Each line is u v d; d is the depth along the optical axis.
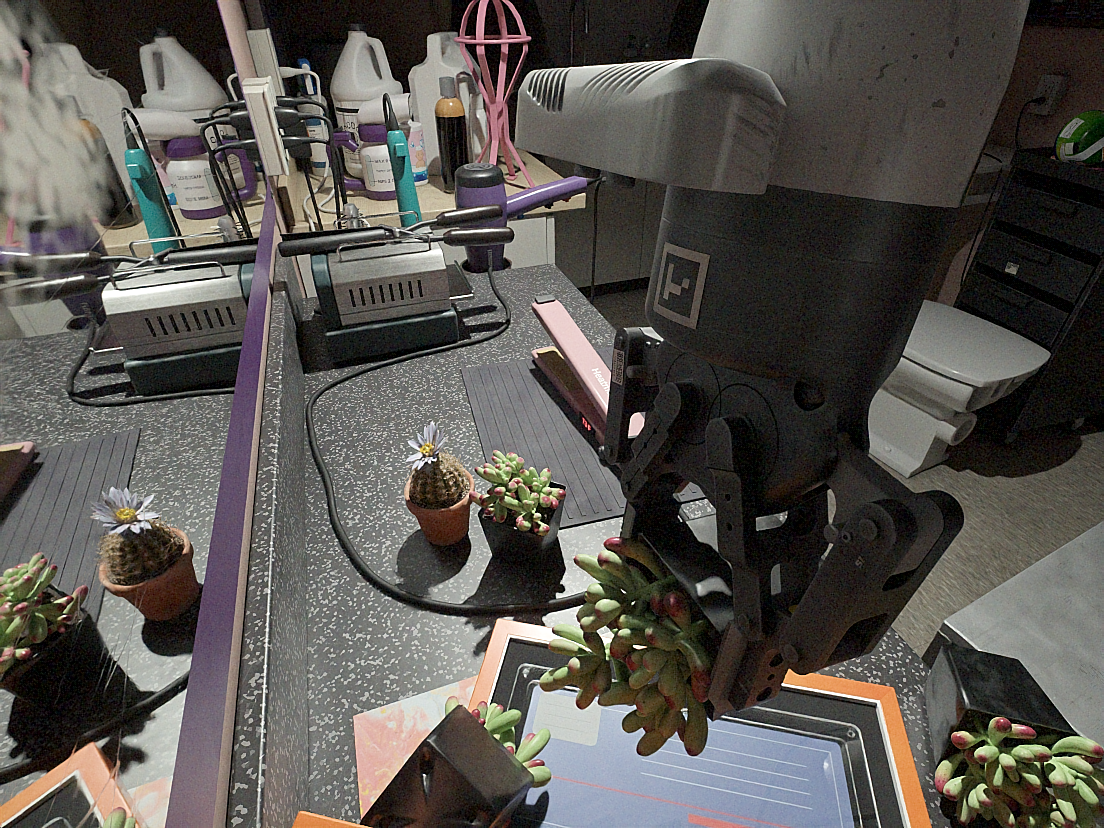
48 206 0.175
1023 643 0.583
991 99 0.128
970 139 0.130
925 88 0.120
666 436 0.205
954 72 0.120
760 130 0.099
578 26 2.659
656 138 0.102
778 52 0.126
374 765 0.372
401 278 0.742
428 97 1.293
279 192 1.066
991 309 1.835
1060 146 1.599
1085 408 1.880
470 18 1.450
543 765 0.320
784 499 0.170
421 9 2.438
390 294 0.748
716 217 0.144
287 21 2.314
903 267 0.139
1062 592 0.631
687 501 0.561
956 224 2.359
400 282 0.744
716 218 0.145
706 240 0.148
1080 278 1.579
